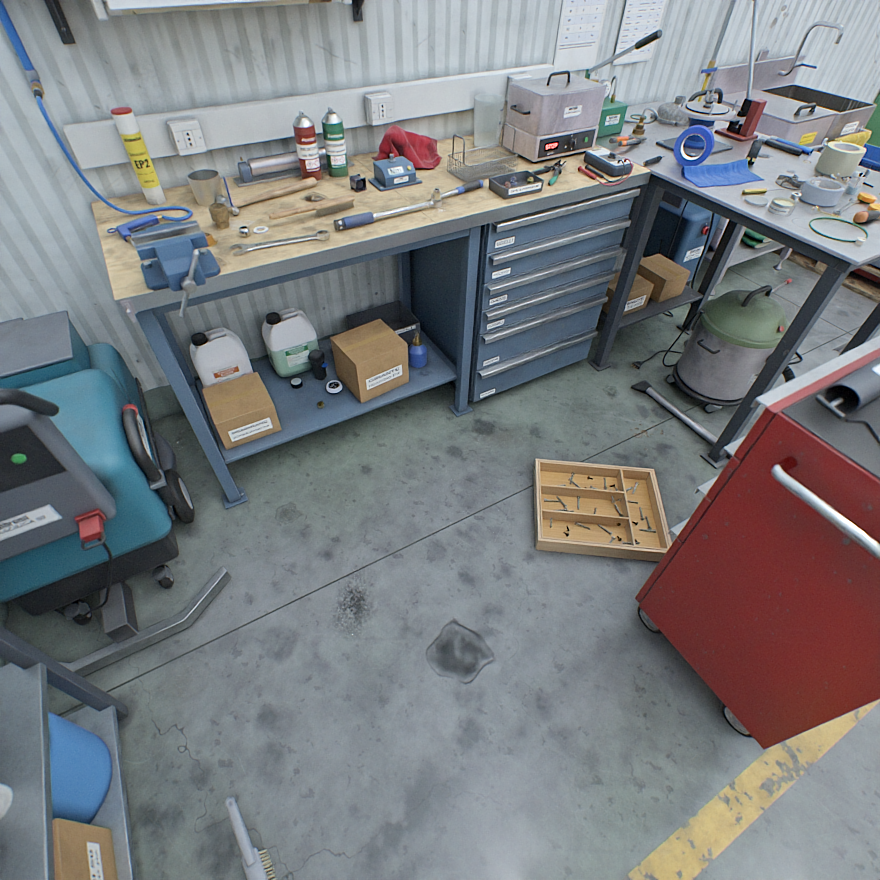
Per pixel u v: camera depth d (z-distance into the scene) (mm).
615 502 1846
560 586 1628
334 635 1512
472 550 1714
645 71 2201
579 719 1366
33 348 1420
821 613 939
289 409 1899
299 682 1421
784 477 849
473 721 1359
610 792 1255
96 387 1339
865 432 837
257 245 1317
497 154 1826
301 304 2097
